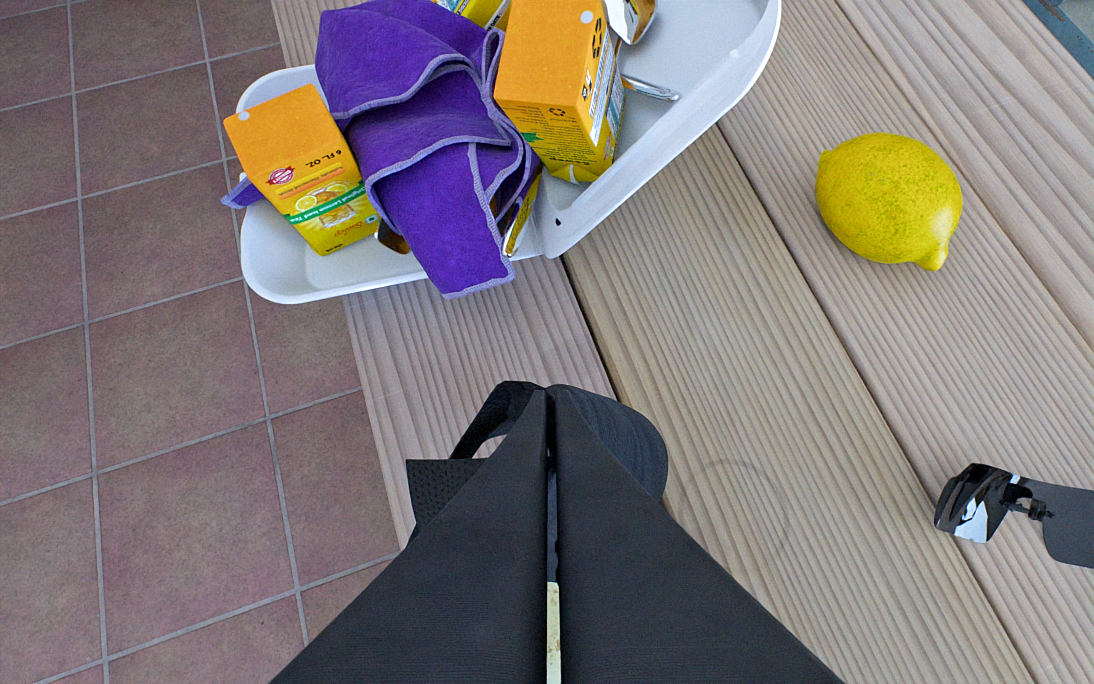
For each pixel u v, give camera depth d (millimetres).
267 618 1085
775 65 464
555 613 307
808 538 331
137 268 1357
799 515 336
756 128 441
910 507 338
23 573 1111
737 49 250
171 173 1458
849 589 321
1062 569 326
